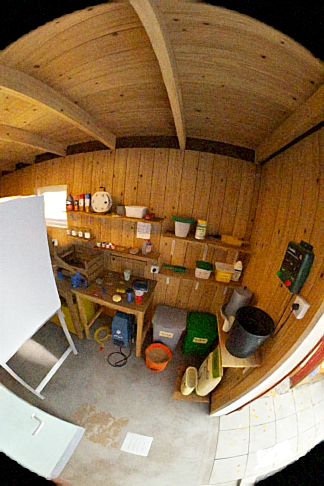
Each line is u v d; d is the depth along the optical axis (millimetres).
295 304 510
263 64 177
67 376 1204
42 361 1261
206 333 1496
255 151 1116
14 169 1823
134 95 672
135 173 1491
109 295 1485
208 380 1036
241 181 1205
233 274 1479
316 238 483
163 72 355
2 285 631
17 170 1828
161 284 1860
